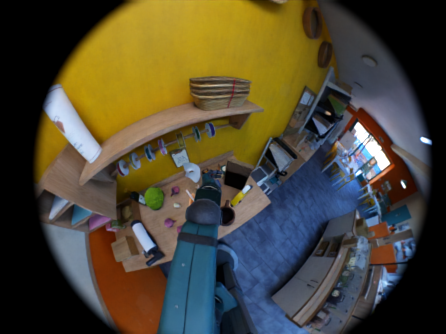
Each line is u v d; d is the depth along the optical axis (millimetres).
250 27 147
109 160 170
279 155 1228
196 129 481
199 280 66
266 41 237
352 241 480
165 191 713
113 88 111
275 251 1191
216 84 260
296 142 1236
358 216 729
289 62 406
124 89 154
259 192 828
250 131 920
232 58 306
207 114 337
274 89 617
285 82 587
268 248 1225
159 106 334
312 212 1635
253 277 914
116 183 374
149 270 527
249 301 612
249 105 456
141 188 603
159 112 343
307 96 863
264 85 548
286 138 1413
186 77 299
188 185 781
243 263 1064
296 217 1566
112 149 188
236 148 1014
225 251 983
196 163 835
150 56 124
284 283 795
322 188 2050
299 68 476
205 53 235
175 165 699
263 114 817
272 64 403
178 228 521
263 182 1685
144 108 287
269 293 696
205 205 172
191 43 164
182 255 91
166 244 479
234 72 387
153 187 617
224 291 235
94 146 131
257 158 1548
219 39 189
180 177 810
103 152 172
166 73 230
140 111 282
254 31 172
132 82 159
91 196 136
